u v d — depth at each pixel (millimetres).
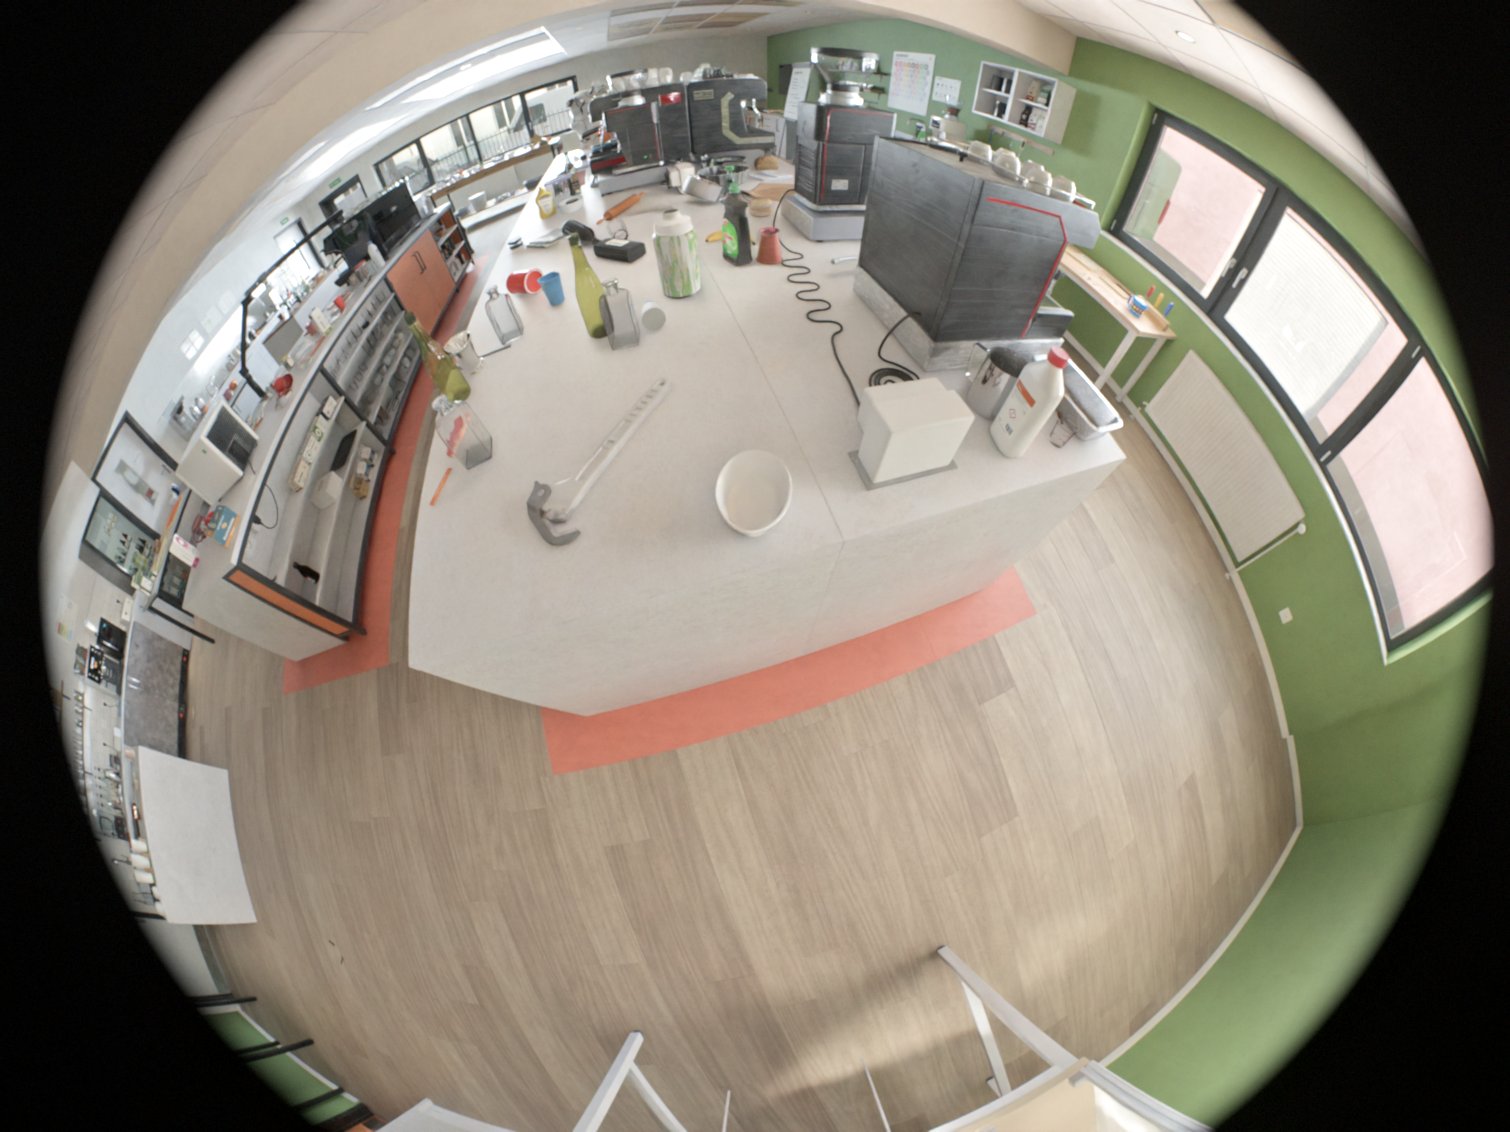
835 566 772
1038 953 908
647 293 1032
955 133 2104
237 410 2059
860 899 1103
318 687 1326
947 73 1800
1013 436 715
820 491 722
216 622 775
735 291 1020
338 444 1574
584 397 837
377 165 2908
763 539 681
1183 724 1264
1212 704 1281
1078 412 752
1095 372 2325
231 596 760
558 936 995
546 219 1506
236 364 1905
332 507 1394
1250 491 1304
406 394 2131
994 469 750
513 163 3541
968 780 1275
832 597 946
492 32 489
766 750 1348
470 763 1273
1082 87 952
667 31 2482
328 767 1151
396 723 1308
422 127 2795
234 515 717
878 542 734
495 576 652
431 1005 678
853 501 713
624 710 1401
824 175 985
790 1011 891
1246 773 1061
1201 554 1667
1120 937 850
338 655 1416
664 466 747
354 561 1546
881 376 848
